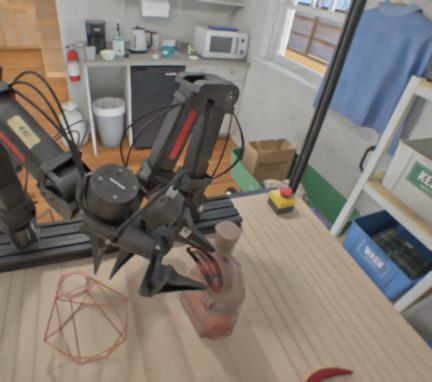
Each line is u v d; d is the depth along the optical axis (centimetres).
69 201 37.1
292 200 89.6
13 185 52.7
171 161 60.6
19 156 37.9
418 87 80.9
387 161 144.6
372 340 59.3
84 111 278.9
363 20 132.3
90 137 286.4
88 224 36.3
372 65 133.4
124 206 33.9
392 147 135.9
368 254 113.3
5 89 37.4
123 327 56.5
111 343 53.5
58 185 36.0
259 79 249.8
